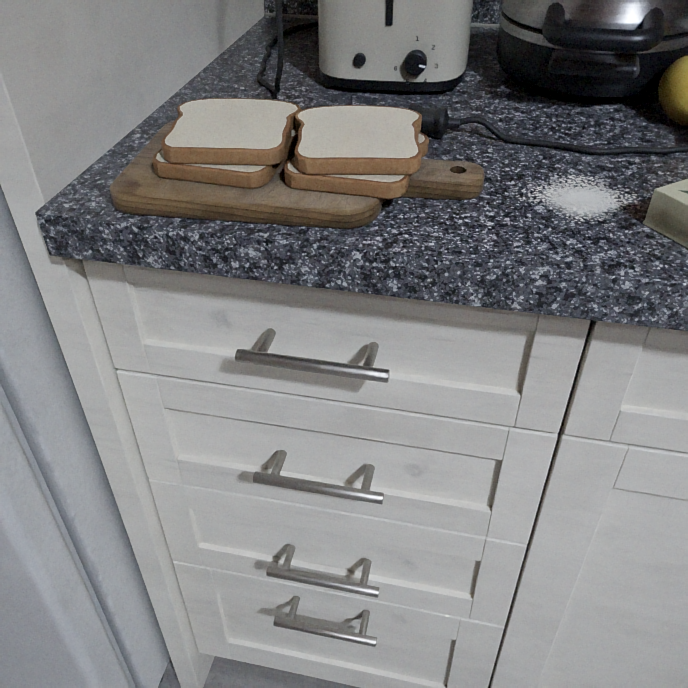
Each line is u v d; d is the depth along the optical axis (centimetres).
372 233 51.5
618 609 78.4
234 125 56.7
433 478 71.0
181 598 98.3
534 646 85.8
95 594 84.2
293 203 51.5
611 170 59.6
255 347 64.5
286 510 78.9
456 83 74.4
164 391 70.1
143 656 98.5
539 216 53.4
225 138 54.6
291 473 75.3
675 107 64.6
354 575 84.9
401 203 55.2
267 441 72.9
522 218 53.1
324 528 79.6
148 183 54.2
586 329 54.3
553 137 65.3
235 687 114.2
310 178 52.4
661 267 47.6
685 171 59.2
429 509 73.1
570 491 66.6
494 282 49.1
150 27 68.6
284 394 67.0
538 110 70.7
